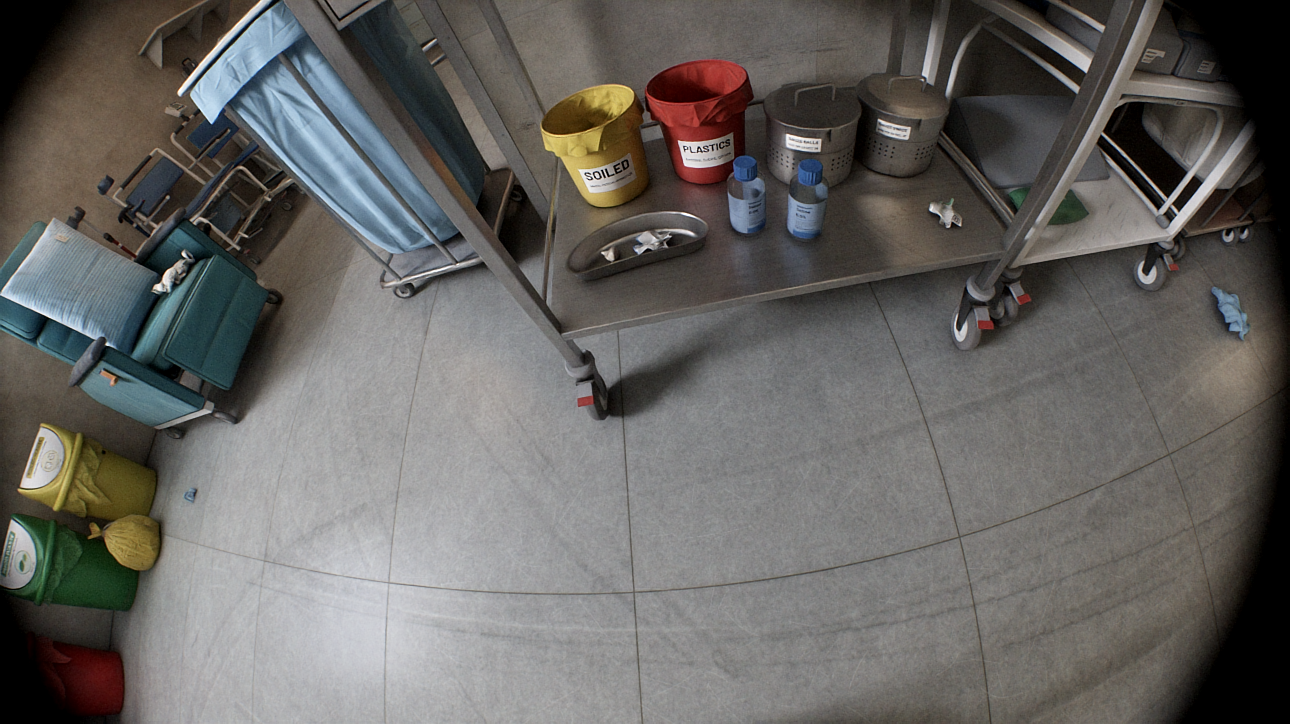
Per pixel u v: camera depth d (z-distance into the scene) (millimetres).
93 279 867
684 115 591
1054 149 339
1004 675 401
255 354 1450
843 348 771
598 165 674
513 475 836
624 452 797
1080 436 525
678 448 772
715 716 520
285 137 664
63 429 905
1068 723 308
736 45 725
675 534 694
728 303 602
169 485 1258
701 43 723
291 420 1148
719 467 732
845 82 783
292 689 683
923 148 559
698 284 624
